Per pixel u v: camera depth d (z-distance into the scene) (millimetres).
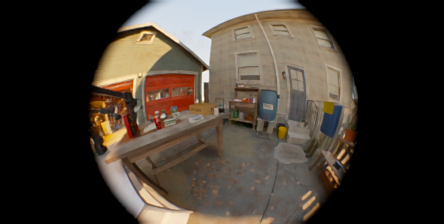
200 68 3097
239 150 1364
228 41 2217
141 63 637
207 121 726
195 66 2819
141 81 964
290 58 1068
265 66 1873
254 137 1795
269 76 1928
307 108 1184
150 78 1325
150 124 521
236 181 665
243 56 2296
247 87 2403
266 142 1504
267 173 689
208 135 1966
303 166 392
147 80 1235
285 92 1724
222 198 406
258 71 2201
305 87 1088
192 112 1018
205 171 856
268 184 484
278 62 1490
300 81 1204
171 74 2051
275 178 532
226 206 281
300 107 1446
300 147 877
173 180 520
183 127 553
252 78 2749
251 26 1141
